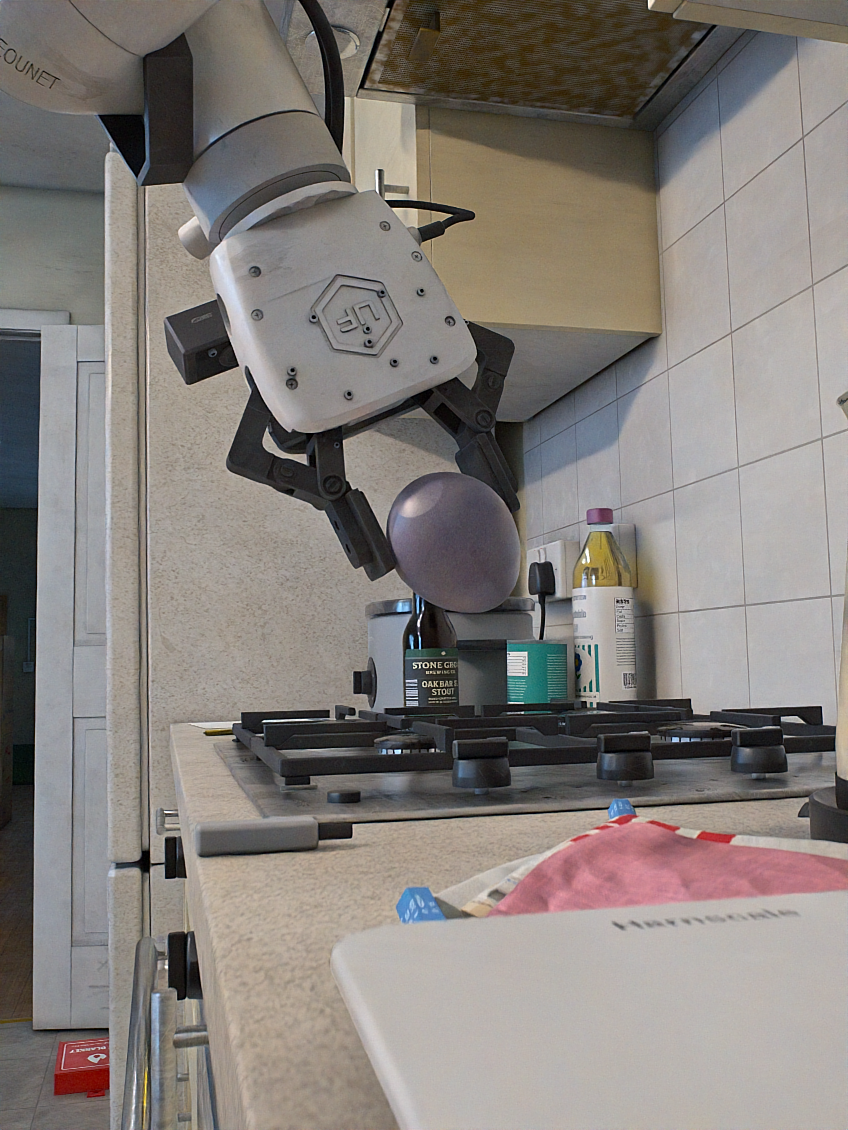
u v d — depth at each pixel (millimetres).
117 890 1602
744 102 1128
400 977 197
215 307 550
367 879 424
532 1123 134
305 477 478
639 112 1296
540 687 1275
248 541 1702
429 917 306
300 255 475
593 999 182
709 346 1201
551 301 1282
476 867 445
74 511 3015
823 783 656
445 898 348
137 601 1655
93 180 3138
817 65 1001
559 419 1653
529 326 1279
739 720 815
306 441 501
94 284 3195
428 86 1221
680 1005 178
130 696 1635
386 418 518
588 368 1469
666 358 1303
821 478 996
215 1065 312
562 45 1143
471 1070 152
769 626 1081
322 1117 201
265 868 451
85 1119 2312
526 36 1125
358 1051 236
